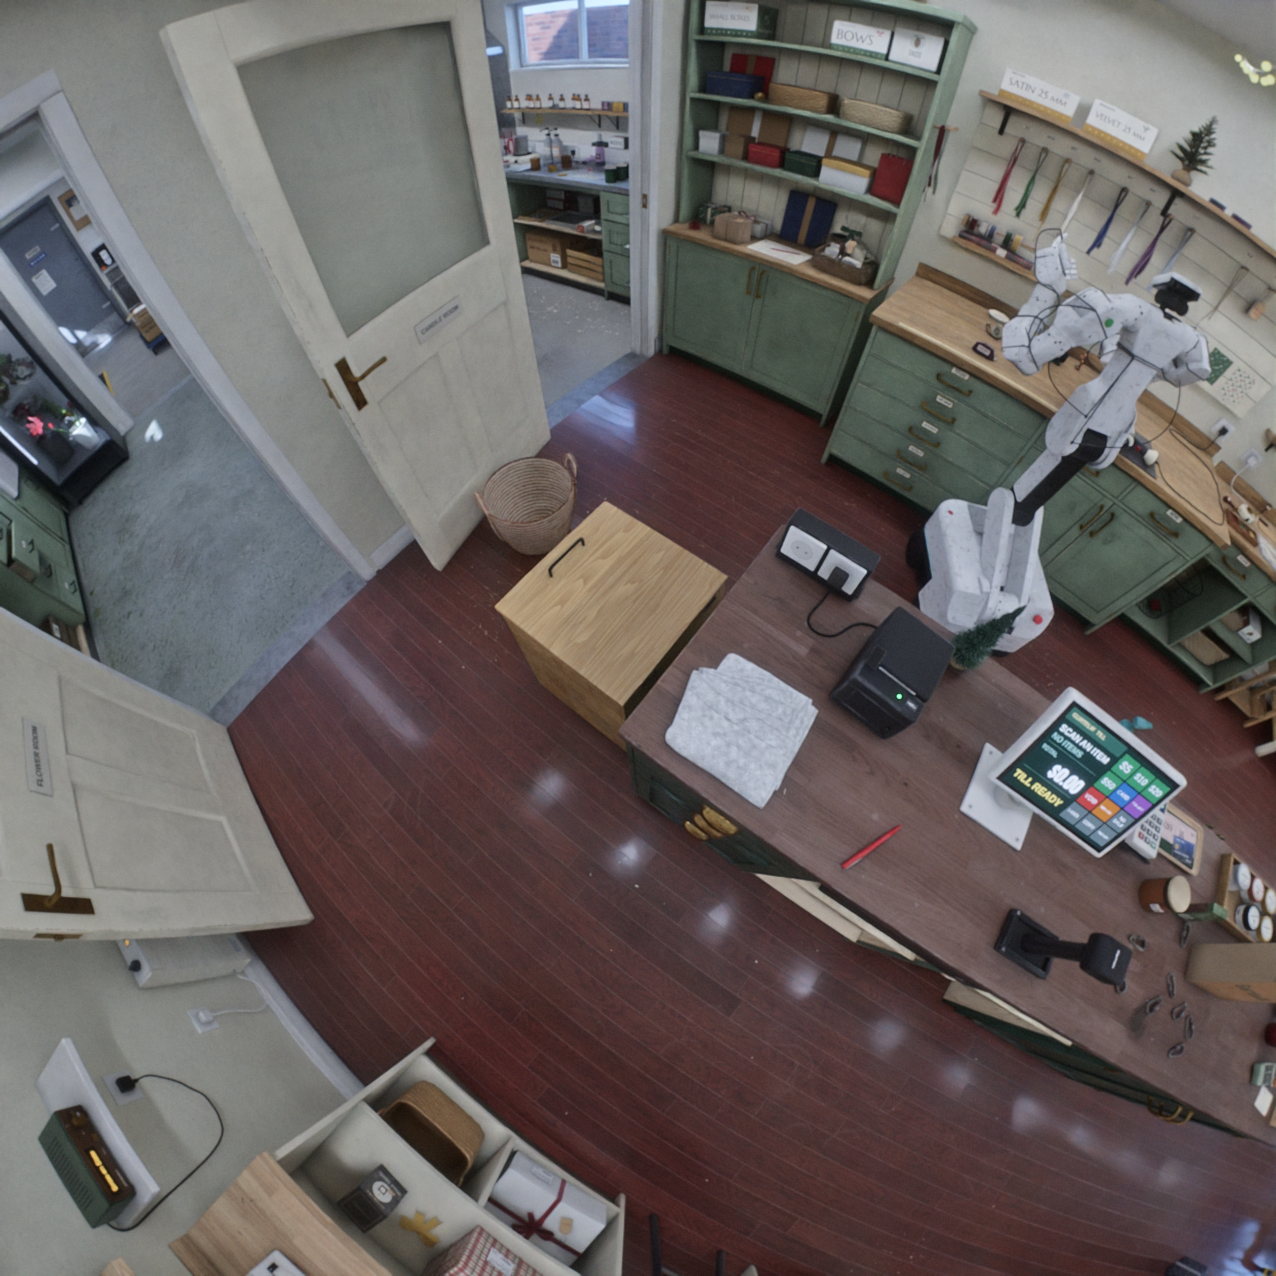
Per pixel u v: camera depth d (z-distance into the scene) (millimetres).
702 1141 1119
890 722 783
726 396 2710
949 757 831
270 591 2036
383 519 1965
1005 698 887
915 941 680
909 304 1735
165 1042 711
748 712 838
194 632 1920
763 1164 1073
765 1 1212
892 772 820
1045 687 1876
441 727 1764
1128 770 533
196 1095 655
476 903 1475
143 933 717
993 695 890
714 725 826
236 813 1398
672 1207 1001
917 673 767
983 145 1276
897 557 2184
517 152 2763
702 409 2643
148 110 464
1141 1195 756
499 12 2052
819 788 808
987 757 822
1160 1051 515
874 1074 1207
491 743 1743
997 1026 1011
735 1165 1074
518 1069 1221
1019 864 730
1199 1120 536
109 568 2107
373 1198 611
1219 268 962
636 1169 1069
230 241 852
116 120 421
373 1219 578
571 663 1213
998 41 910
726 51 1495
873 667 760
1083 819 587
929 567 1895
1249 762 1649
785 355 2395
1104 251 1270
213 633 1920
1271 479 1276
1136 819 540
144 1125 472
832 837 768
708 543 2187
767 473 2410
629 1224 967
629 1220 974
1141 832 676
